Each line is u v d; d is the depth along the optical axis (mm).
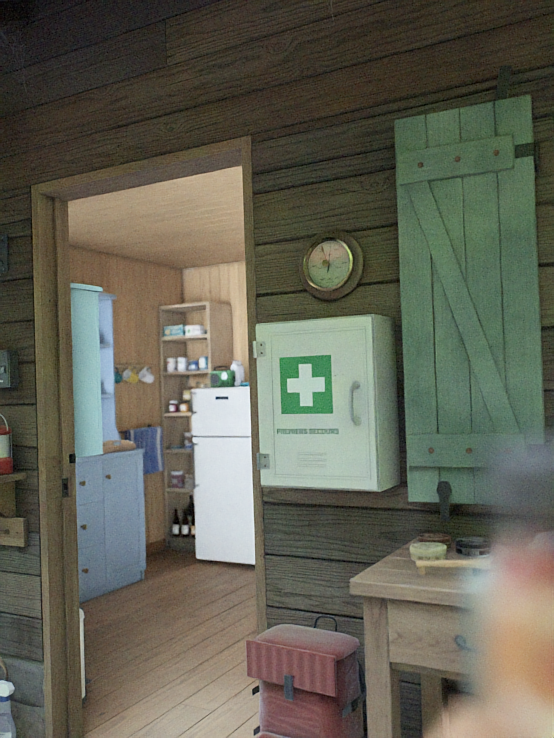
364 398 1795
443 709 1804
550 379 1739
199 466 5262
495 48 1802
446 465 1748
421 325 1791
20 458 2607
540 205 1752
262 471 1935
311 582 2046
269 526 2111
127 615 4115
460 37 1849
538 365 1676
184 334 5744
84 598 4418
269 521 2112
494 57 1803
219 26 2199
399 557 1688
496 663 204
